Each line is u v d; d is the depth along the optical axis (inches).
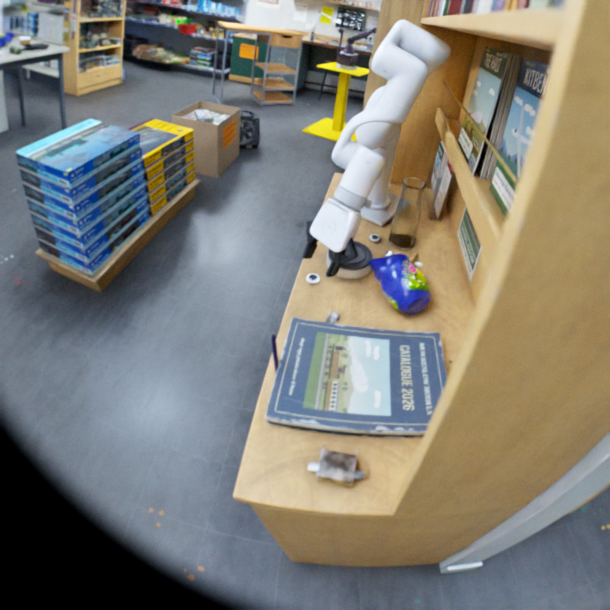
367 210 40.56
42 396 16.11
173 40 189.88
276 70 159.40
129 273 43.88
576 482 10.04
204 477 19.82
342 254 27.77
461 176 29.23
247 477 9.80
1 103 55.81
